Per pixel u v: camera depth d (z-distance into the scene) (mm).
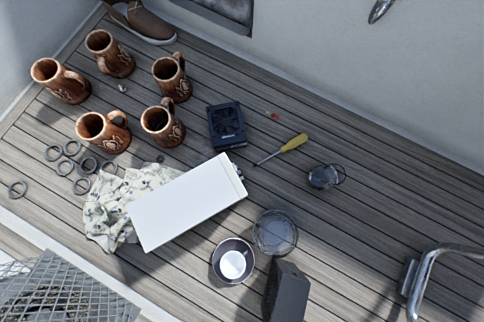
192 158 568
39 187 545
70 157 564
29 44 574
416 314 452
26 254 459
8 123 583
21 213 531
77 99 581
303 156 573
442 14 328
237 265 494
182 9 617
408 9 344
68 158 564
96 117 511
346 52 473
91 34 534
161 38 623
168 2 621
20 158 562
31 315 344
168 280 502
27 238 512
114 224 522
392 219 540
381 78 488
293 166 568
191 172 402
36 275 405
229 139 514
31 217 529
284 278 392
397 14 358
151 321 467
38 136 576
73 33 656
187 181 398
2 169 554
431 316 492
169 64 548
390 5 349
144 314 480
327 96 620
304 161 570
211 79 621
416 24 357
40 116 588
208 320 485
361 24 402
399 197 552
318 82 606
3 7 498
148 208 386
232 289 499
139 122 589
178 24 669
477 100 421
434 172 568
